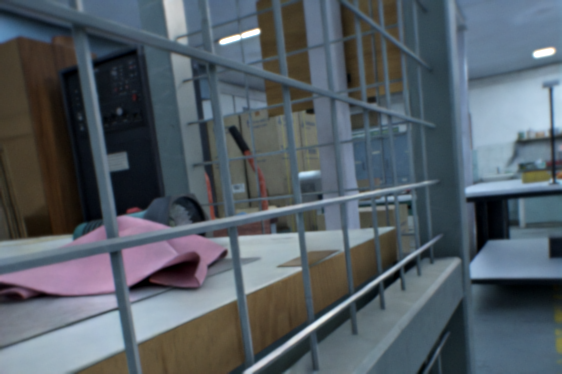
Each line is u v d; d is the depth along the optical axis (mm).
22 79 1796
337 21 1687
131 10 3410
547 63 6934
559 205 6742
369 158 285
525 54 6197
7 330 205
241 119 4416
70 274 299
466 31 4863
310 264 292
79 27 108
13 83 1823
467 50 5647
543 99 7082
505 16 4515
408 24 436
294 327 277
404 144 7671
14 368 156
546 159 7190
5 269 88
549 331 2710
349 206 1732
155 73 578
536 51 6097
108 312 225
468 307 464
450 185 443
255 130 4369
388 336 248
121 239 112
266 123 4306
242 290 161
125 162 1741
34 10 96
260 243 453
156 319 201
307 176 2086
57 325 204
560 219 6765
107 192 113
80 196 1853
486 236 4703
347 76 1751
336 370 208
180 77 578
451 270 403
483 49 5686
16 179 1913
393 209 2700
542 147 7187
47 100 1858
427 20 428
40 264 94
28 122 1821
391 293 336
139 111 1662
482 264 3612
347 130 1738
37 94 1822
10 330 205
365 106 269
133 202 1757
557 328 2743
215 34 4111
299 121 4674
